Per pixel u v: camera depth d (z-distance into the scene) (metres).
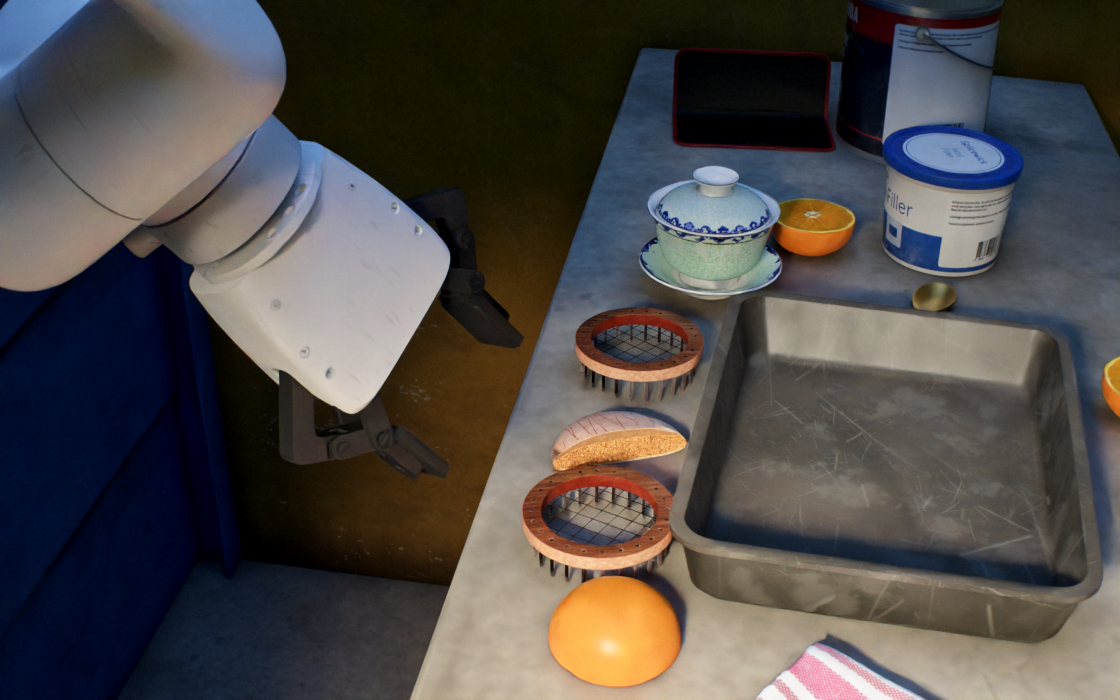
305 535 2.101
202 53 0.449
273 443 2.021
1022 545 0.814
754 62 1.397
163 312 1.910
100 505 1.781
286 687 1.904
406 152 1.745
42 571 1.615
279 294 0.615
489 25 1.641
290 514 2.085
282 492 2.066
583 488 0.873
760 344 0.998
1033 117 1.439
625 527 0.809
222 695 1.887
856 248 1.163
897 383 0.972
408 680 1.920
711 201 1.046
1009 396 0.957
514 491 0.870
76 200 0.475
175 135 0.470
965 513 0.842
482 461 1.971
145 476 1.917
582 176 1.721
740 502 0.854
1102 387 0.931
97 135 0.464
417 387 1.925
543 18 1.625
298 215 0.600
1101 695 0.709
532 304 1.826
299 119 1.747
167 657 1.950
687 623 0.765
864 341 0.980
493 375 1.893
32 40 0.516
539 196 1.745
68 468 1.665
